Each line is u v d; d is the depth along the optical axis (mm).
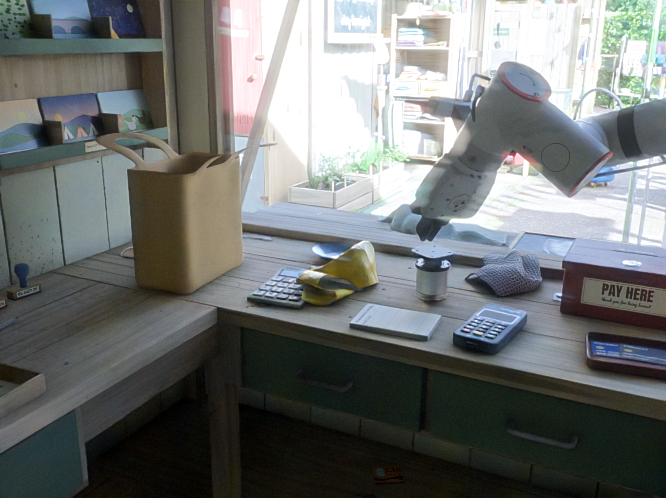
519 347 1138
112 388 1086
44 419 951
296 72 3877
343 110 4445
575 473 1077
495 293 1368
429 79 7387
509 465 1630
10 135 1316
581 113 9322
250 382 1325
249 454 1706
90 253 1584
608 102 14229
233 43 3649
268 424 1838
